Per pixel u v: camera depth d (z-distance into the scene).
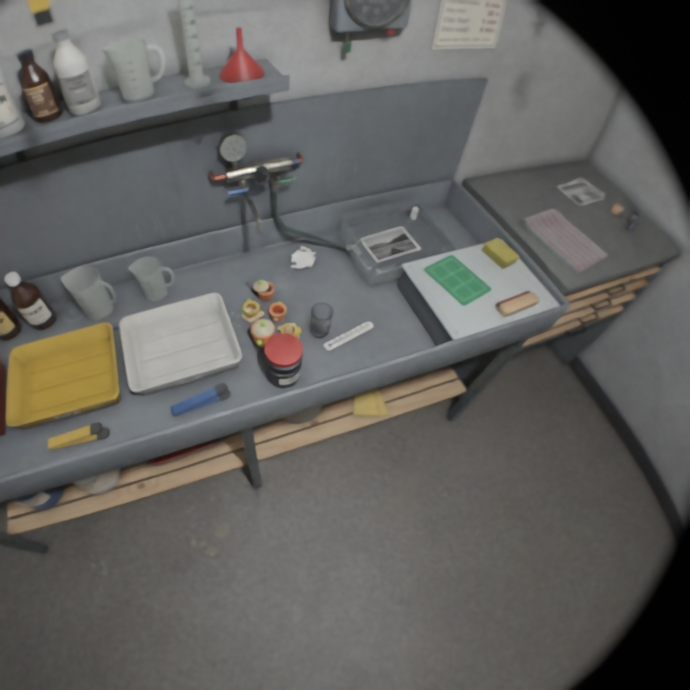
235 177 1.131
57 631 1.470
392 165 1.328
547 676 1.299
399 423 1.911
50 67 0.798
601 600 1.428
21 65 0.708
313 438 1.626
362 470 1.797
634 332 1.617
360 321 1.253
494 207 1.389
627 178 1.427
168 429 0.951
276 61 0.949
